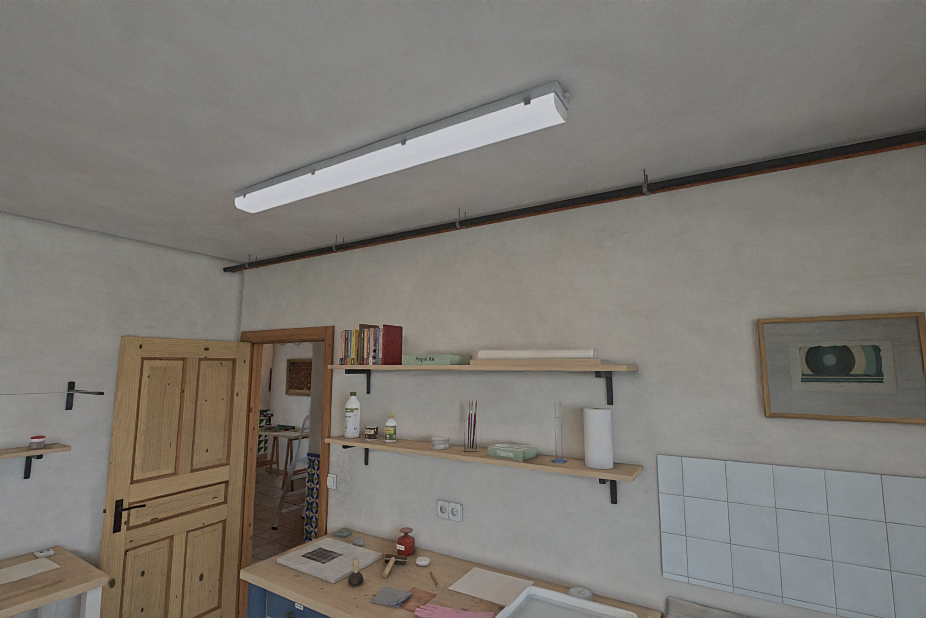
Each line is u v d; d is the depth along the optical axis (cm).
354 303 279.9
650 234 191.5
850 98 132.5
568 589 189.9
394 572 205.6
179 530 278.3
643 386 186.1
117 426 253.1
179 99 134.0
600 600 180.7
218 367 308.1
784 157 156.1
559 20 103.4
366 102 136.0
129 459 257.2
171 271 303.5
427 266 253.0
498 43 110.9
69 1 97.0
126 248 281.2
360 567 208.5
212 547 295.8
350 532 252.2
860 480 146.4
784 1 97.2
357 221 248.8
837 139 156.8
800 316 160.8
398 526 243.0
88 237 264.4
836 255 157.3
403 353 254.9
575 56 115.5
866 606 142.0
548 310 212.0
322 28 105.9
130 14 101.0
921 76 121.8
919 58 114.6
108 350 269.3
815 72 120.9
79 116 142.7
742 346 169.2
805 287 161.0
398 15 102.0
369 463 258.8
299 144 161.9
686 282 182.0
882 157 153.5
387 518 247.5
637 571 179.1
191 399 290.5
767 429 162.1
